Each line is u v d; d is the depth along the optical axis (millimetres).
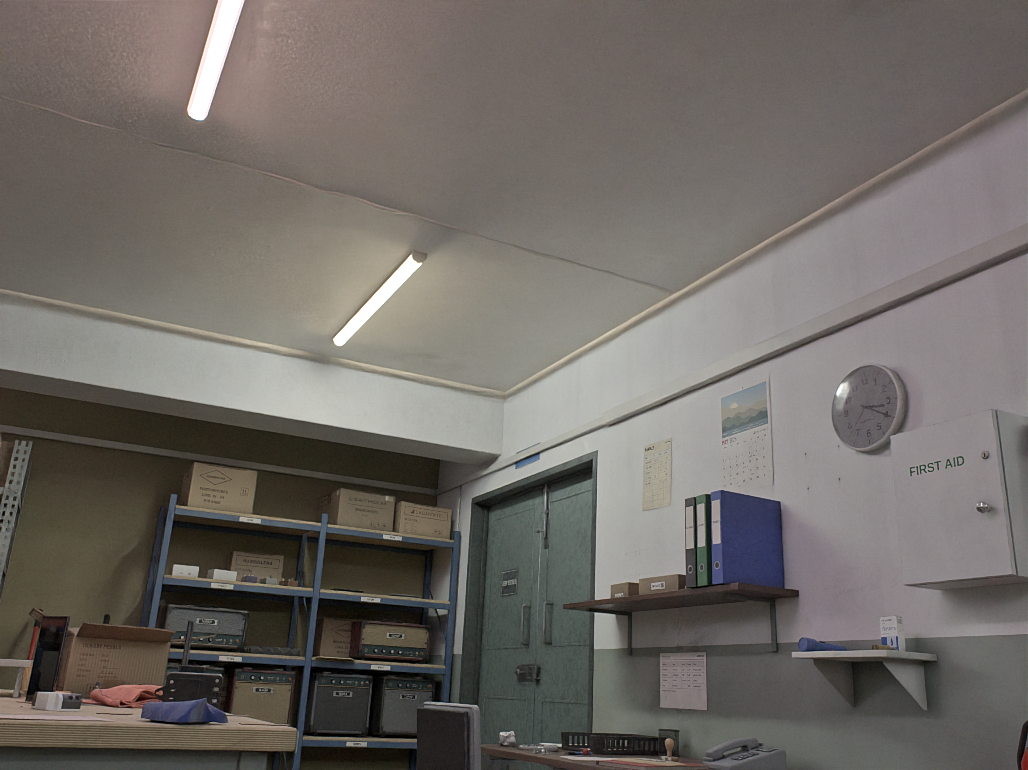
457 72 2740
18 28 2645
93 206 3634
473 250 3841
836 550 3009
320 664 5172
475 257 3903
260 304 4501
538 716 4728
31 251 4053
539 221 3579
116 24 2609
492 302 4345
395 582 6018
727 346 3733
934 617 2633
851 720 2826
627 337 4451
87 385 4561
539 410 5158
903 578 2574
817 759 2916
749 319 3639
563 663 4605
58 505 5226
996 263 2670
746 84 2730
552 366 5116
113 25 2614
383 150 3157
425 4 2474
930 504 2540
